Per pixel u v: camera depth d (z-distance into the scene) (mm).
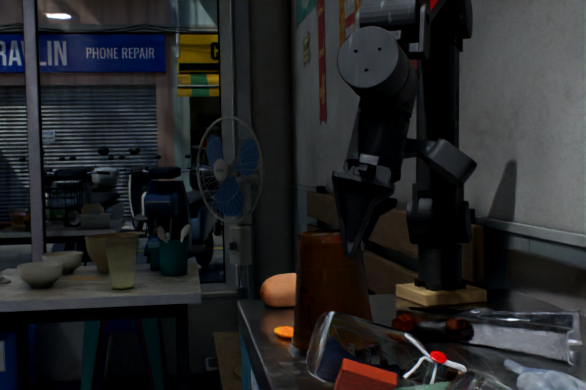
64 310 1852
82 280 2093
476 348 773
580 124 952
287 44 3435
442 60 1003
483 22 1247
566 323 772
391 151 762
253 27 3410
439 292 1006
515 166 1142
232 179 2969
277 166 3457
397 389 534
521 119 1117
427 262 1026
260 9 3410
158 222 6827
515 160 1141
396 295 1080
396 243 1593
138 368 3416
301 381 669
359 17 788
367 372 574
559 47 999
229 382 2091
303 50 3065
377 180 713
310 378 678
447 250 1017
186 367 1895
